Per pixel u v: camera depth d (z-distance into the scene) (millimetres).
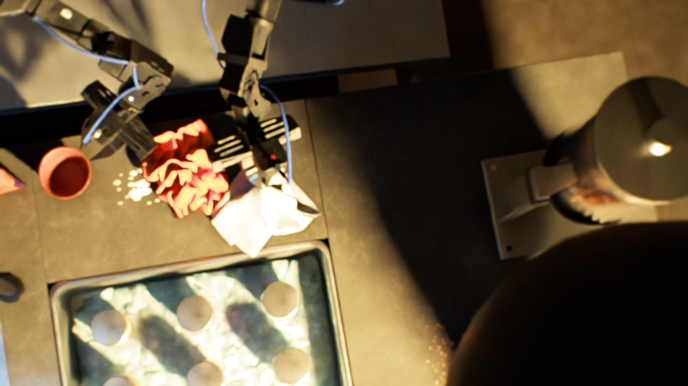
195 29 1962
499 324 732
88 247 1863
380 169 1880
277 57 1955
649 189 1308
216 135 1888
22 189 1876
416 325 1846
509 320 725
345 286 1854
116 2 1969
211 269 1983
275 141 1597
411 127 1889
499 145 1885
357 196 1874
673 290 675
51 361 1839
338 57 1955
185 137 1879
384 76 2619
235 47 1587
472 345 755
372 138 1887
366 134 1887
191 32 1961
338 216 1869
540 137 1887
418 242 1863
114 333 1831
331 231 1866
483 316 767
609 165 1312
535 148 1884
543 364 684
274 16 1572
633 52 2852
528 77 1900
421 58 1955
